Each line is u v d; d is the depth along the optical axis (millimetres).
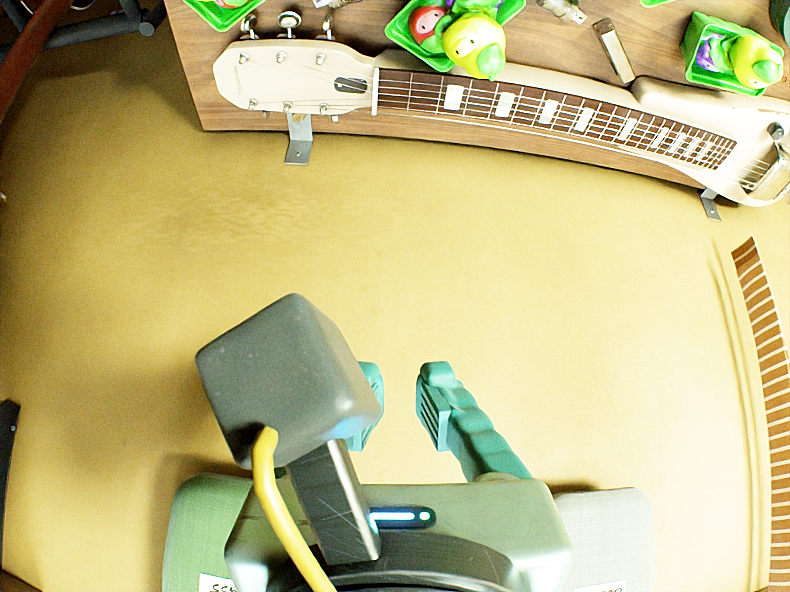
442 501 109
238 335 71
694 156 433
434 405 189
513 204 526
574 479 382
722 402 421
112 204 496
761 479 375
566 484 380
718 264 512
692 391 427
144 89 603
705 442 399
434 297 462
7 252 455
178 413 389
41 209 489
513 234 505
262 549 91
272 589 82
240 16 336
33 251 458
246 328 71
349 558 78
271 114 512
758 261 421
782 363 365
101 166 525
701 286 493
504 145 539
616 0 329
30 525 313
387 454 388
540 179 549
